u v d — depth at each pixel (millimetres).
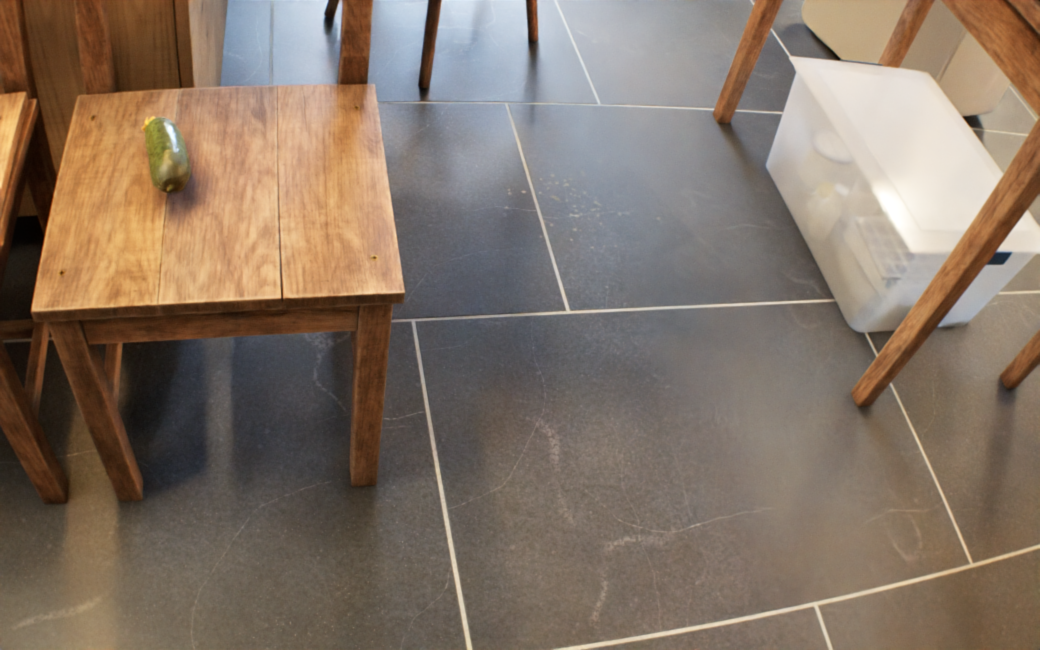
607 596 1266
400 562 1245
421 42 2040
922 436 1558
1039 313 1849
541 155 1851
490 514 1318
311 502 1277
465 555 1269
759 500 1413
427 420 1402
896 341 1449
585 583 1274
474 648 1184
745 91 2155
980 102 2230
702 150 1964
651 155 1918
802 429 1520
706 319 1642
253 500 1261
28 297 1402
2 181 936
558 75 2047
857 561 1369
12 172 973
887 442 1535
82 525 1179
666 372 1546
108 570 1147
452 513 1308
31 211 1380
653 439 1454
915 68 2110
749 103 2123
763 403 1541
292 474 1300
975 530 1444
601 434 1442
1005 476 1533
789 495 1429
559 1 2267
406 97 1898
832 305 1728
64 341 917
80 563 1144
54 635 1070
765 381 1573
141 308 894
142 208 973
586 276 1655
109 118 1058
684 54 2210
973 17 1199
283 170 1048
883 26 2167
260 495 1268
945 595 1352
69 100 1229
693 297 1671
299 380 1405
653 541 1335
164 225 965
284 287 938
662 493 1392
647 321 1613
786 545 1368
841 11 2287
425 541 1272
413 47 2022
